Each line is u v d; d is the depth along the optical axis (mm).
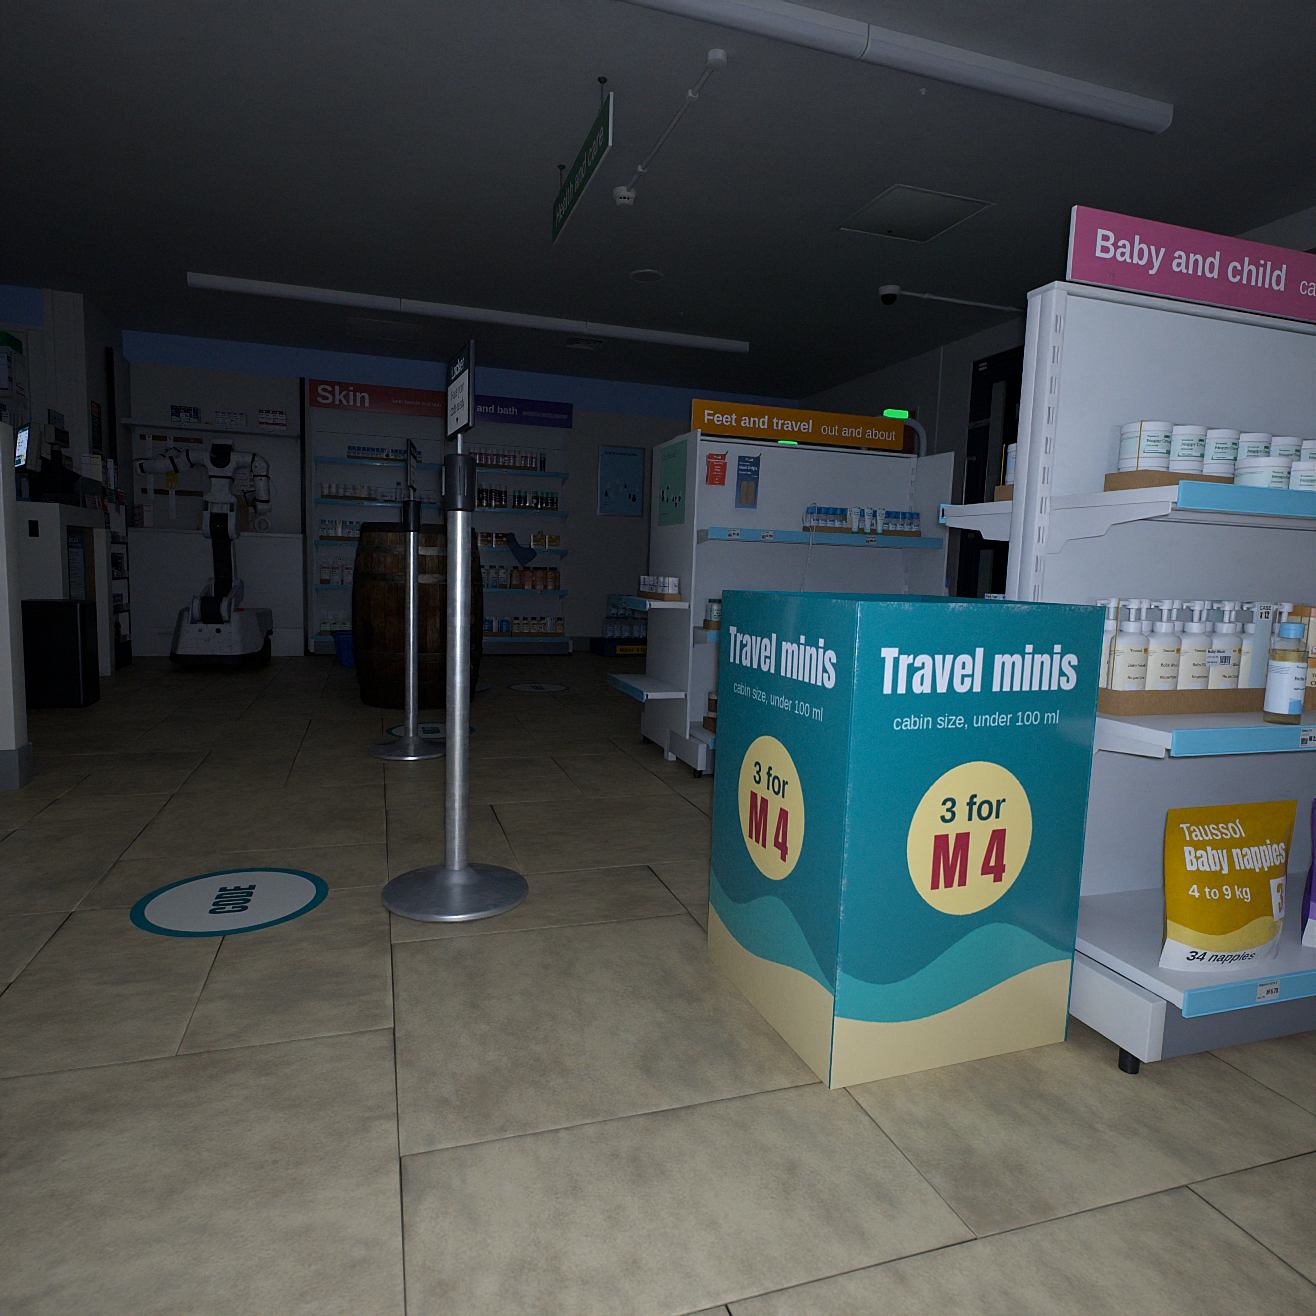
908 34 2485
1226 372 1553
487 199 3711
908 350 5953
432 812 2488
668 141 3156
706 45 2571
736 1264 901
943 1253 925
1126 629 1387
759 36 2520
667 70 2707
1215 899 1278
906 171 3328
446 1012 1386
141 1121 1096
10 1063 1210
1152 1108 1194
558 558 7207
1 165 3538
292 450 6510
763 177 3418
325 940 1633
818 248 4144
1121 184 3376
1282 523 1623
